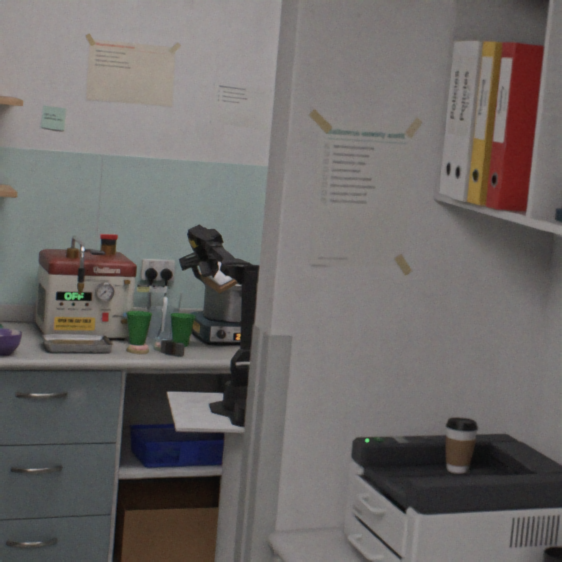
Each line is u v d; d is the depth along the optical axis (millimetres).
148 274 4775
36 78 4559
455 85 2747
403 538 2502
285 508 2791
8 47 4504
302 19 2650
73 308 4406
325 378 2787
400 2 2737
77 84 4622
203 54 4801
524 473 2700
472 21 2796
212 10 4791
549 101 2431
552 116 2438
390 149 2774
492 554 2548
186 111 4804
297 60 2658
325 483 2823
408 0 2744
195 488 4800
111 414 4246
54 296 4373
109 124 4690
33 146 4587
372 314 2813
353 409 2826
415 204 2820
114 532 4595
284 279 2714
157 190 4794
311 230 2725
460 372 2928
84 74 4627
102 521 4285
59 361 4132
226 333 4593
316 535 2784
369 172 2761
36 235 4630
